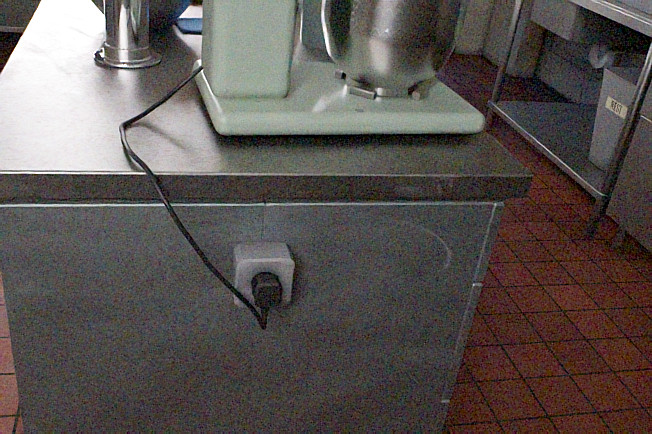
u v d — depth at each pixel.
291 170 0.921
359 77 1.072
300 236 0.992
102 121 0.993
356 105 1.043
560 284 2.451
